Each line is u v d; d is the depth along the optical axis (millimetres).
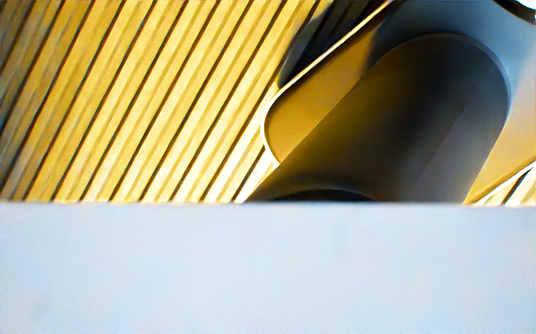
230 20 273
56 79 291
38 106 295
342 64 261
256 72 275
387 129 198
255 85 277
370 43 257
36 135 298
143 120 288
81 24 285
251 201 185
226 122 282
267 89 276
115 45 284
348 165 183
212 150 285
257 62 275
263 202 183
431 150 199
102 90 289
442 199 195
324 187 179
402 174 187
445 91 220
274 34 271
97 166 296
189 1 275
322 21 267
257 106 278
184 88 282
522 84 250
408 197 183
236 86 278
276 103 269
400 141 195
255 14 271
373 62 258
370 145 191
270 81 275
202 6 274
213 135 284
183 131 286
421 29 253
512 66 249
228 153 284
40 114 296
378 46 257
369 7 263
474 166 218
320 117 266
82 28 285
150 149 290
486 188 259
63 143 296
